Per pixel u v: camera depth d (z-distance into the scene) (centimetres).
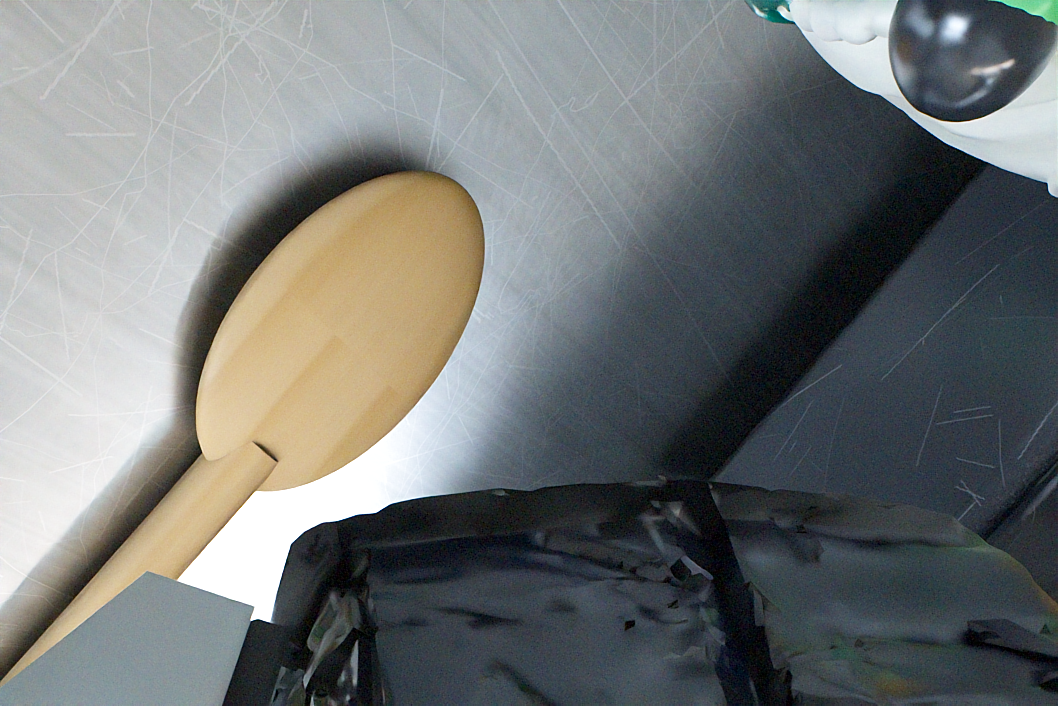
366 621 7.0
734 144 29.6
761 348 33.5
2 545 26.5
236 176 24.5
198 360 26.2
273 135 24.4
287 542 29.8
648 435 33.4
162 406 26.4
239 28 23.2
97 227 23.9
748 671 6.6
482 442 30.9
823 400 32.5
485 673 6.5
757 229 31.2
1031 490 29.5
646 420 33.0
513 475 31.9
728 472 33.4
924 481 30.3
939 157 32.8
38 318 24.3
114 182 23.6
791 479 32.3
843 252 33.0
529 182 27.6
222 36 23.1
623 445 33.1
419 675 6.5
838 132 30.8
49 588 27.6
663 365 32.3
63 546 27.2
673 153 28.9
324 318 25.6
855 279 33.8
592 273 29.6
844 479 31.5
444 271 26.4
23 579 27.2
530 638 6.6
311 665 7.1
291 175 25.0
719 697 6.3
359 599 7.1
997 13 18.3
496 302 28.8
